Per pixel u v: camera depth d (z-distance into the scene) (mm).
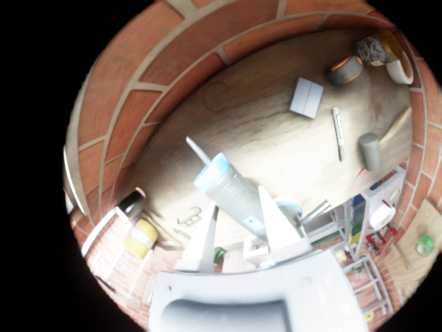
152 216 404
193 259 77
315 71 187
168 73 112
